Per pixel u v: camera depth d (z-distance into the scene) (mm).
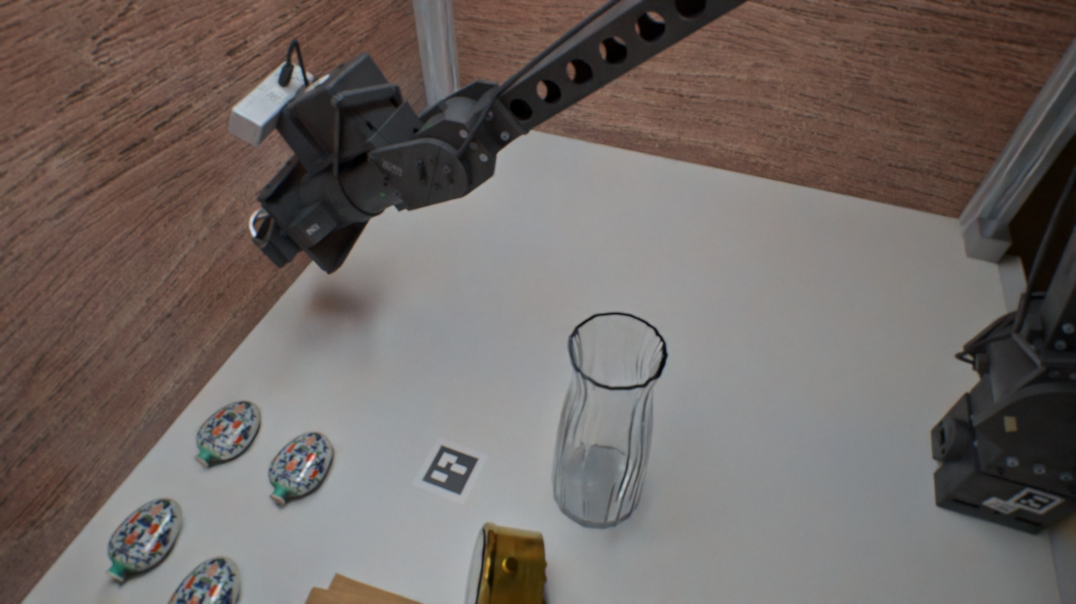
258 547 526
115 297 508
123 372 534
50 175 432
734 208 832
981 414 465
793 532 539
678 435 602
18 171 411
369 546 528
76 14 420
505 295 722
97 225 476
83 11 424
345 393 630
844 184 844
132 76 472
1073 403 422
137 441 568
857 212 829
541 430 604
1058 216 360
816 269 756
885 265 762
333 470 574
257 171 628
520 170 883
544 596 502
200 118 543
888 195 834
